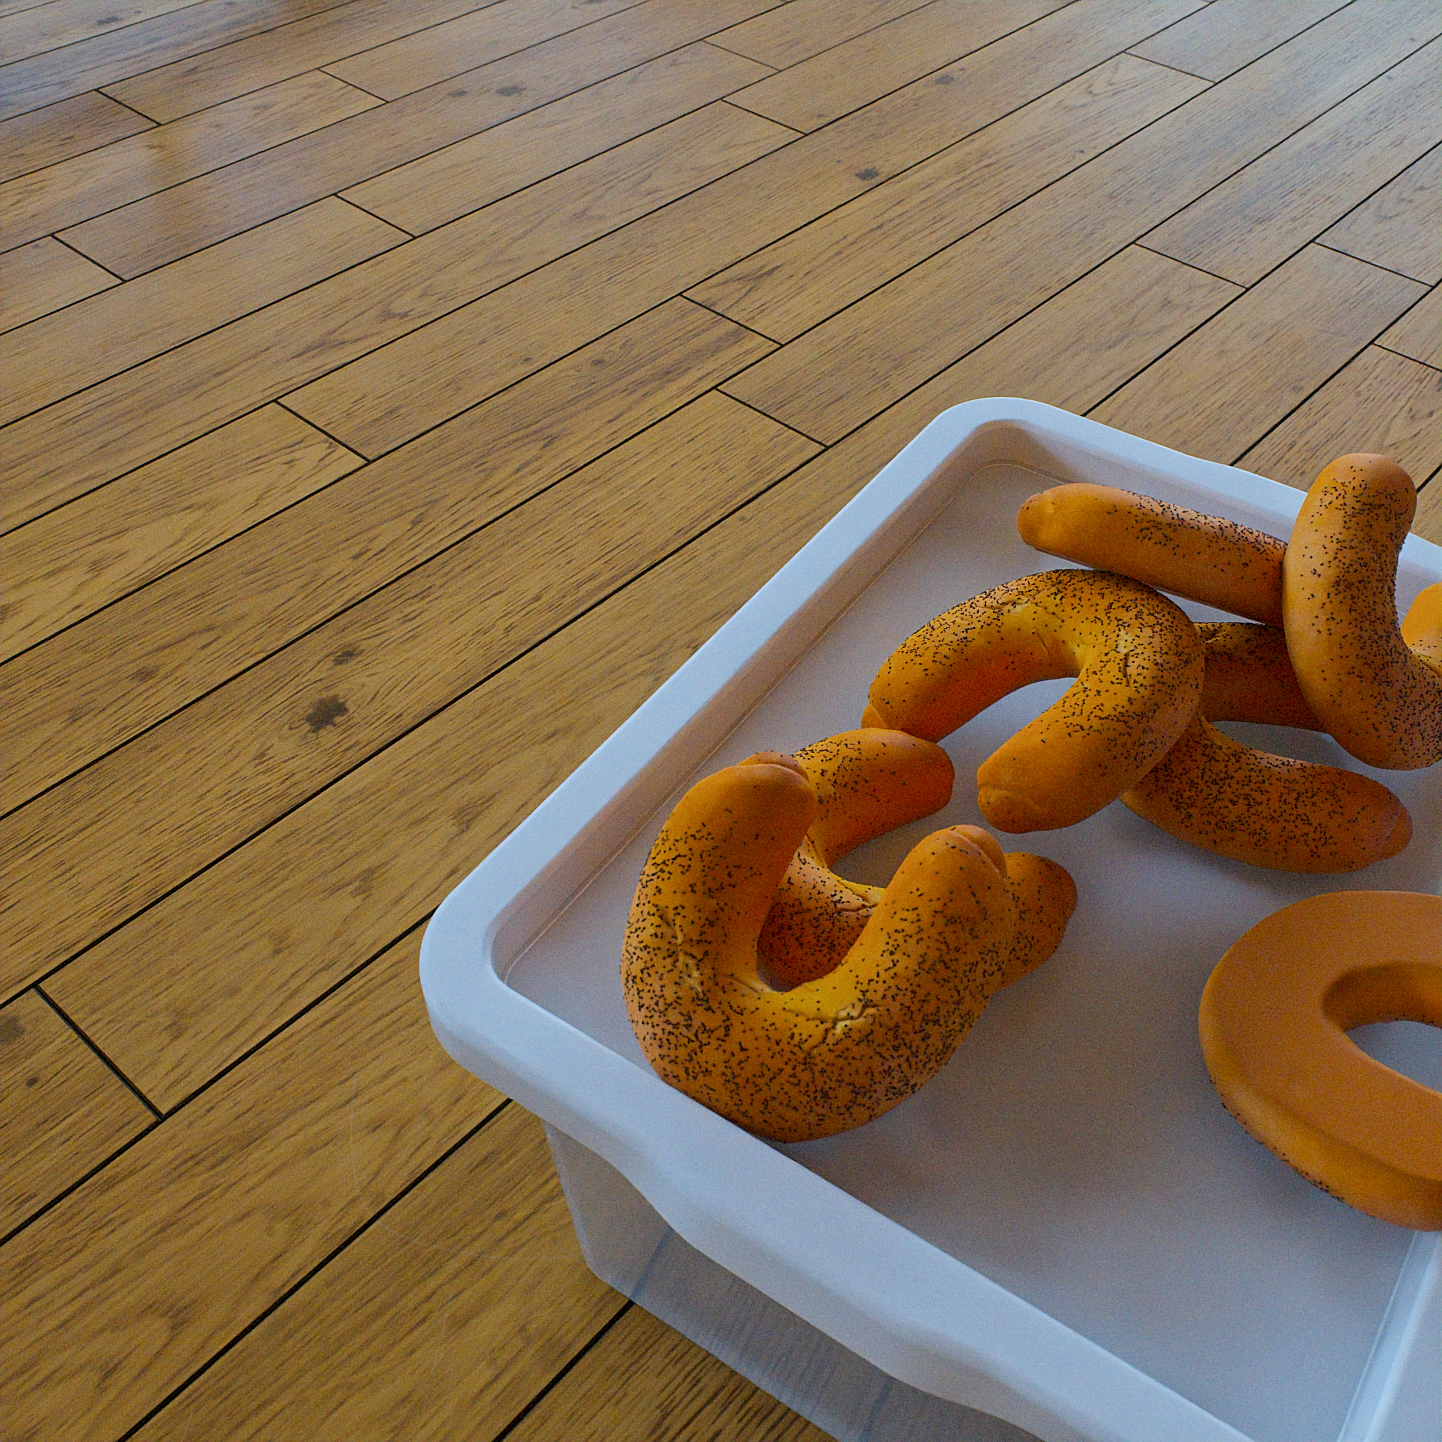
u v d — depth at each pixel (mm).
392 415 1137
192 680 937
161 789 875
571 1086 484
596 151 1444
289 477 1082
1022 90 1561
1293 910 527
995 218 1374
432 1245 688
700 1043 483
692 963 492
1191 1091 520
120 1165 712
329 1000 778
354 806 869
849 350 1213
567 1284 677
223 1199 701
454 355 1196
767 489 1086
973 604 622
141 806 865
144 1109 732
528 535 1042
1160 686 559
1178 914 575
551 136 1464
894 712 604
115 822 857
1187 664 567
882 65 1596
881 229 1352
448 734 910
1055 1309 462
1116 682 562
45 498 1059
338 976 788
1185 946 564
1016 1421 434
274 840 850
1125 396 1176
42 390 1150
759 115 1508
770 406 1156
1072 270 1309
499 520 1053
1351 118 1531
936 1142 504
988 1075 524
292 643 964
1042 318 1253
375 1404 639
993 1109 514
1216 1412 441
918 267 1307
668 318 1241
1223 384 1191
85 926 807
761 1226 453
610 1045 522
